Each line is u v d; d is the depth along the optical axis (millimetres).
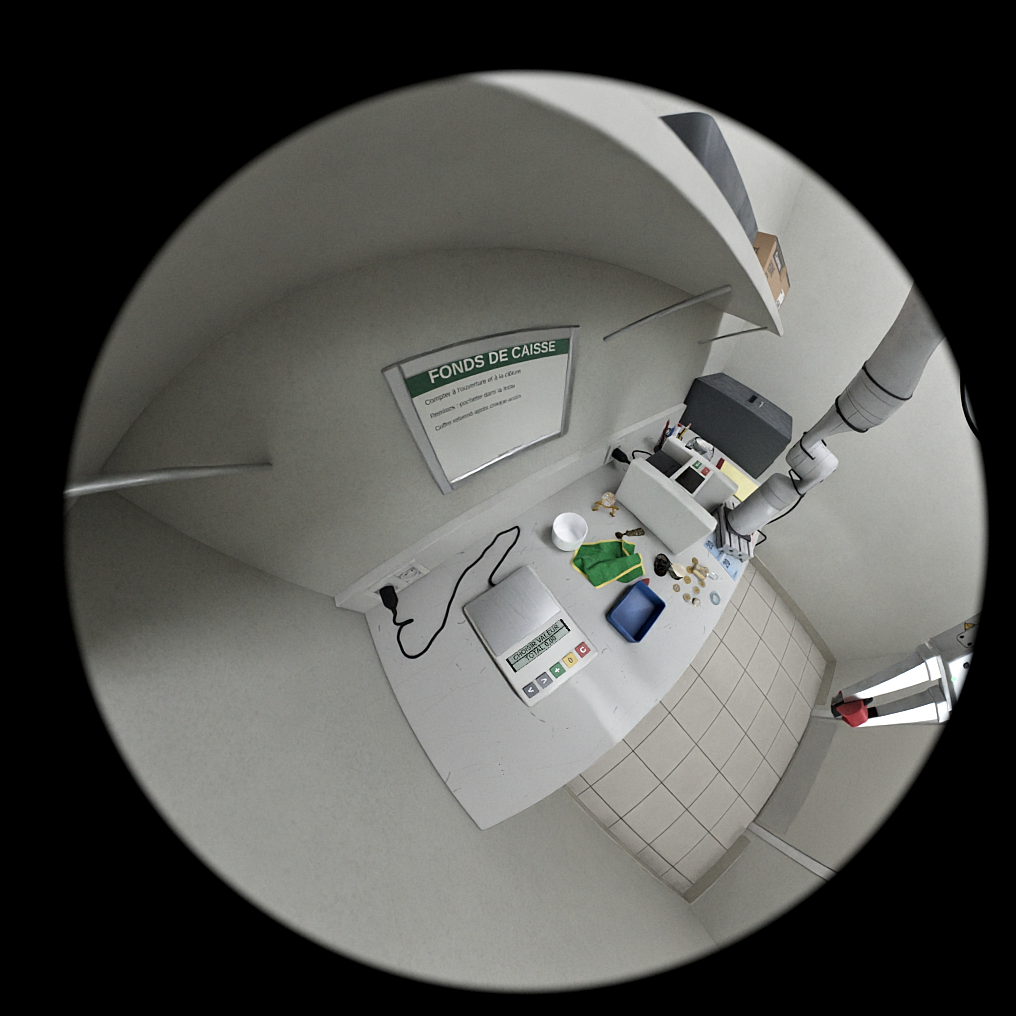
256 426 120
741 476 651
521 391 315
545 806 417
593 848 320
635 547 519
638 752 718
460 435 314
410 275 118
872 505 346
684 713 789
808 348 356
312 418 163
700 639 385
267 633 174
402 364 182
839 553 570
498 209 51
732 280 93
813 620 791
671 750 692
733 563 473
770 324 211
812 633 799
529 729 323
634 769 670
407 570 430
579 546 503
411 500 353
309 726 149
